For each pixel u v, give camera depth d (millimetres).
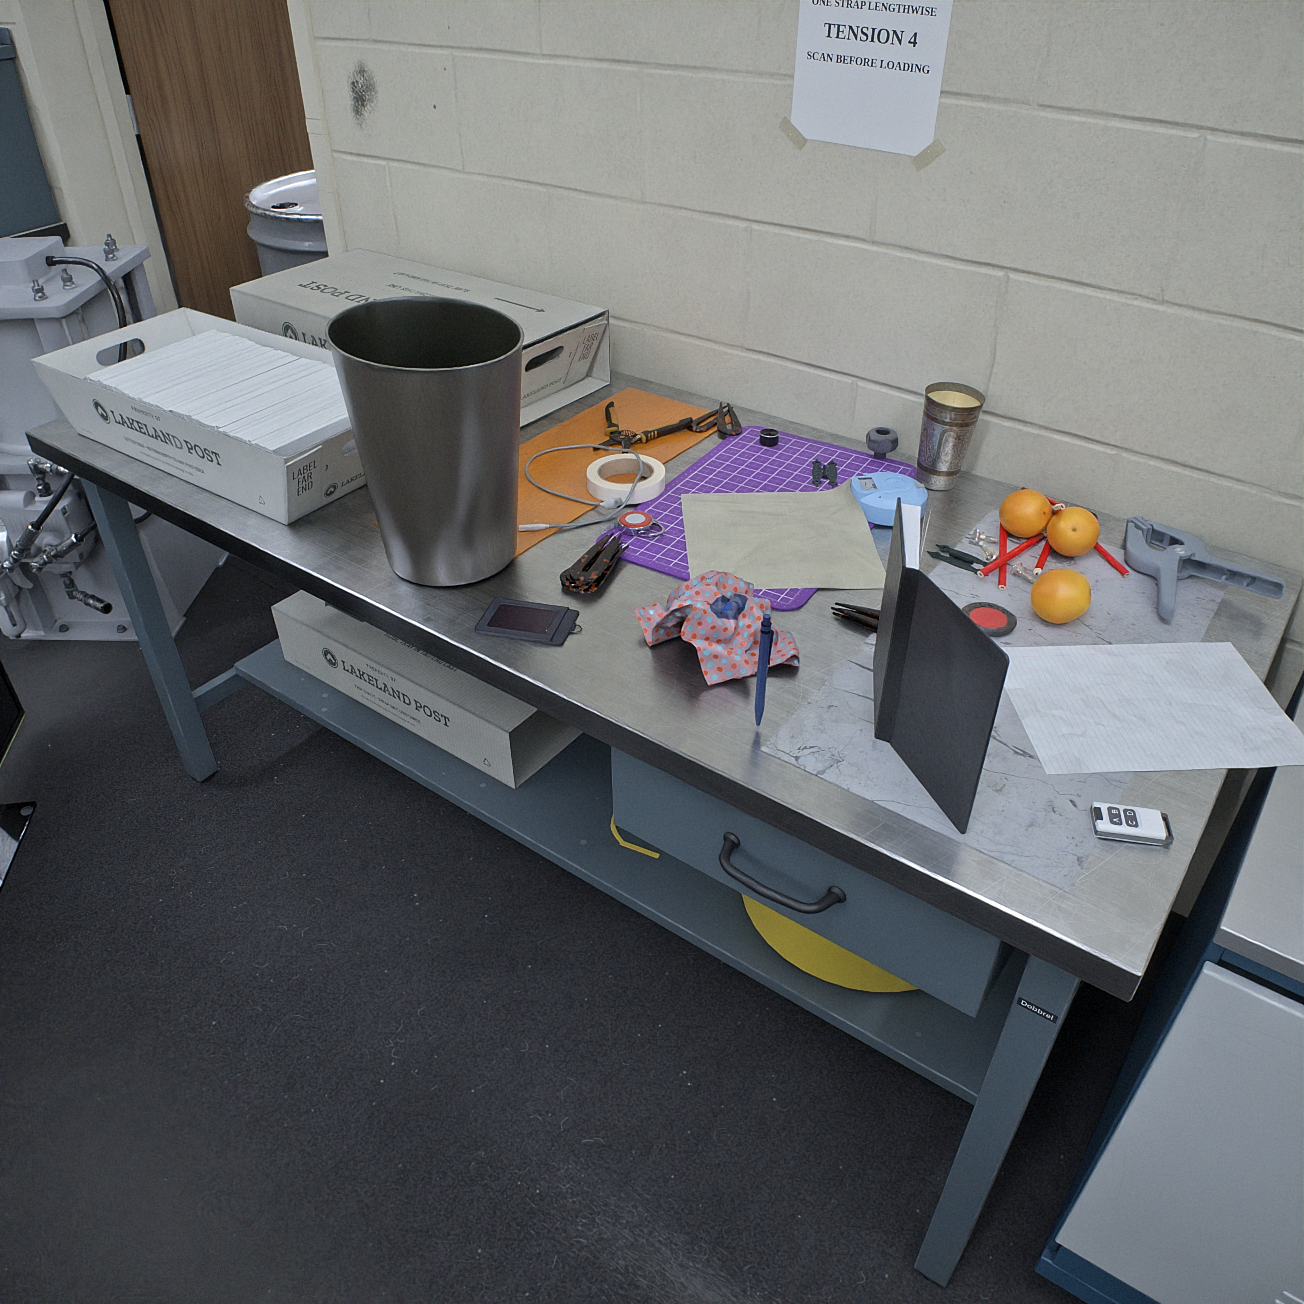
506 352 1243
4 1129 1553
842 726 1086
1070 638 1208
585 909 1906
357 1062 1656
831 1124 1570
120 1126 1562
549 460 1574
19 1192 1474
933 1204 1469
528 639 1208
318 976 1788
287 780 2179
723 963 1809
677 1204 1474
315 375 1580
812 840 1001
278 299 1796
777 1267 1402
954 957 1006
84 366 1684
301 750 2253
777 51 1413
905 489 1414
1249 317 1228
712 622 1140
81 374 1681
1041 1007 991
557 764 1886
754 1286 1383
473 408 1132
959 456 1463
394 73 1841
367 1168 1516
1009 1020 1027
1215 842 1612
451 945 1842
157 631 1941
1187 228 1221
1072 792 1005
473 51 1715
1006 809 988
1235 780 1540
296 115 3089
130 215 2824
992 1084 1092
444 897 1929
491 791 1832
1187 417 1331
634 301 1778
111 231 2811
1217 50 1112
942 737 959
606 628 1230
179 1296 1365
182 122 2810
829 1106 1594
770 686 1141
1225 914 885
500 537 1287
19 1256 1401
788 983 1511
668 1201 1478
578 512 1446
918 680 980
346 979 1784
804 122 1441
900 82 1336
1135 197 1239
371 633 1983
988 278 1398
